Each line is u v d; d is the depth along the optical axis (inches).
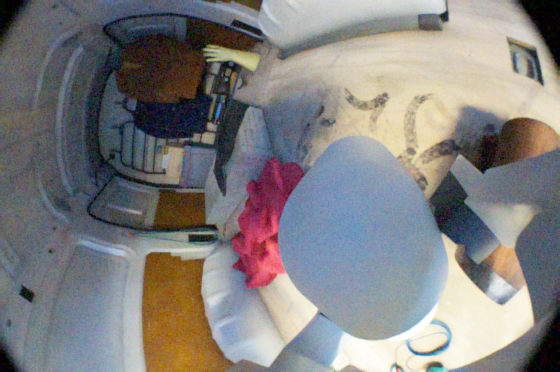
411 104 9.62
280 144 25.63
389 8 7.70
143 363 15.05
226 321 22.82
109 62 36.50
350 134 14.95
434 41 6.51
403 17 7.37
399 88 10.30
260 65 35.81
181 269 37.76
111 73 42.38
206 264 34.19
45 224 18.92
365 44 12.45
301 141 21.35
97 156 51.65
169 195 69.59
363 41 12.58
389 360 7.98
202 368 18.61
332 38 15.24
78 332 11.93
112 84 44.47
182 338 22.67
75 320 13.27
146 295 27.71
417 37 7.67
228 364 20.59
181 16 25.41
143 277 31.47
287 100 24.70
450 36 5.11
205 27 34.21
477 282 3.02
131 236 39.74
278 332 22.11
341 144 2.29
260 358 18.61
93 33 16.80
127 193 59.13
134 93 39.57
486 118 4.72
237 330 21.64
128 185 62.36
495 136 3.91
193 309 29.23
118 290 25.99
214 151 63.61
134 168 61.84
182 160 61.17
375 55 11.73
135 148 60.30
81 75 26.72
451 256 6.80
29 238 12.48
